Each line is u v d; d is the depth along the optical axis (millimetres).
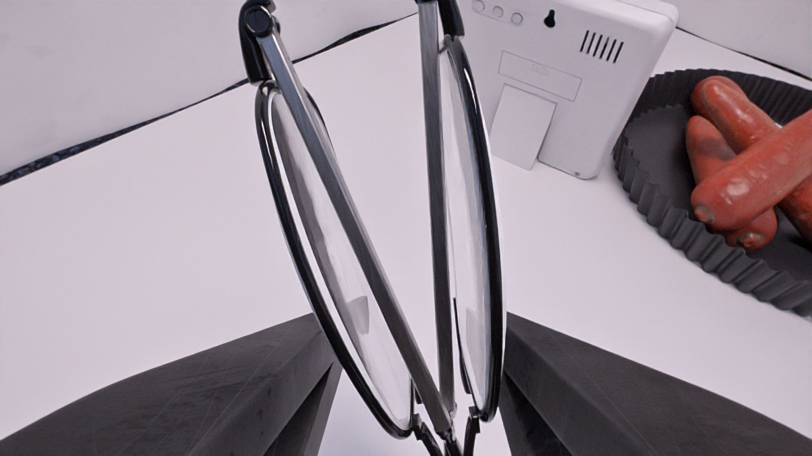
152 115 397
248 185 355
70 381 248
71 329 268
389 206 352
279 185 76
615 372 69
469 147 76
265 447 64
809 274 340
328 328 79
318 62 479
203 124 398
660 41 280
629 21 280
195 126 396
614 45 305
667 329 300
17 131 335
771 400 274
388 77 471
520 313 299
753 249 333
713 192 304
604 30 291
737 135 343
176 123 396
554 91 342
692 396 61
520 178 386
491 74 362
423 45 86
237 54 428
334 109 428
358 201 353
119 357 259
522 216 357
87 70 343
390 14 545
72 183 342
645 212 365
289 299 292
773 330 306
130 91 372
